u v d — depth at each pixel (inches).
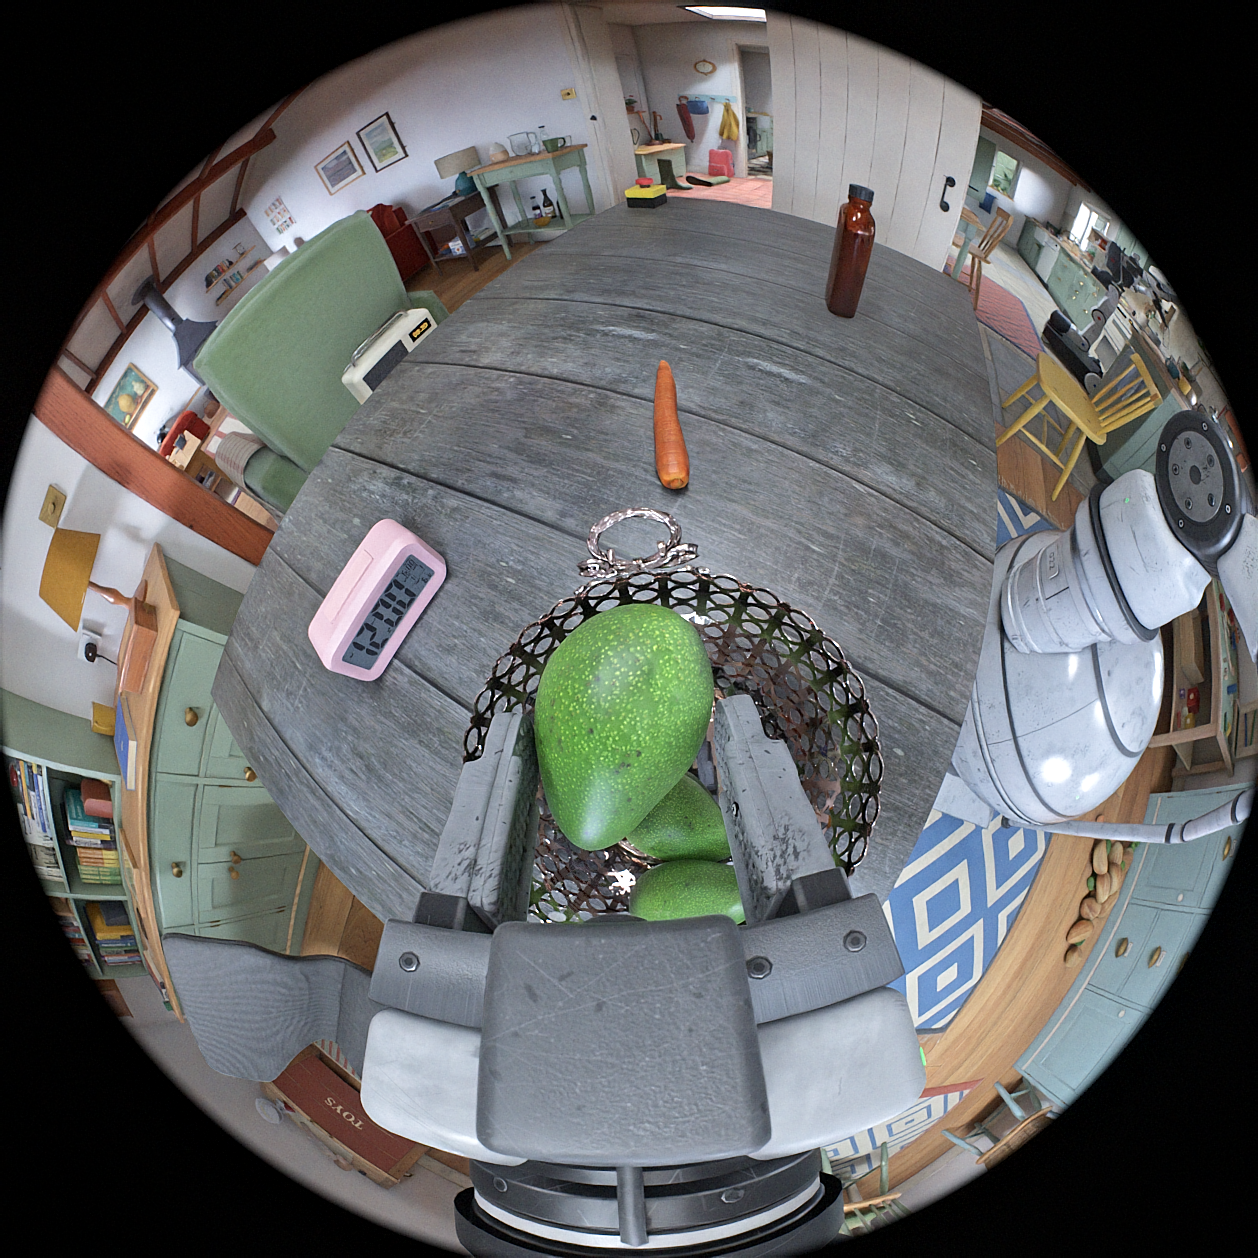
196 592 23.12
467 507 14.69
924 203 21.46
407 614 13.11
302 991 18.07
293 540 16.07
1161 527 4.35
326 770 12.82
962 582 11.72
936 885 32.25
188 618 18.49
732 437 14.09
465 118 28.89
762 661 11.19
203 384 80.36
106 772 11.81
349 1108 20.09
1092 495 8.33
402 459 16.02
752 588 10.02
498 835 3.57
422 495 15.22
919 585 11.93
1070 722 12.04
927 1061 22.77
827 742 10.20
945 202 18.29
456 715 12.74
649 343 15.99
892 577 12.13
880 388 14.15
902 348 14.79
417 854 11.70
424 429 16.33
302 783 12.82
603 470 14.32
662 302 16.91
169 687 17.16
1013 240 69.92
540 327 17.37
